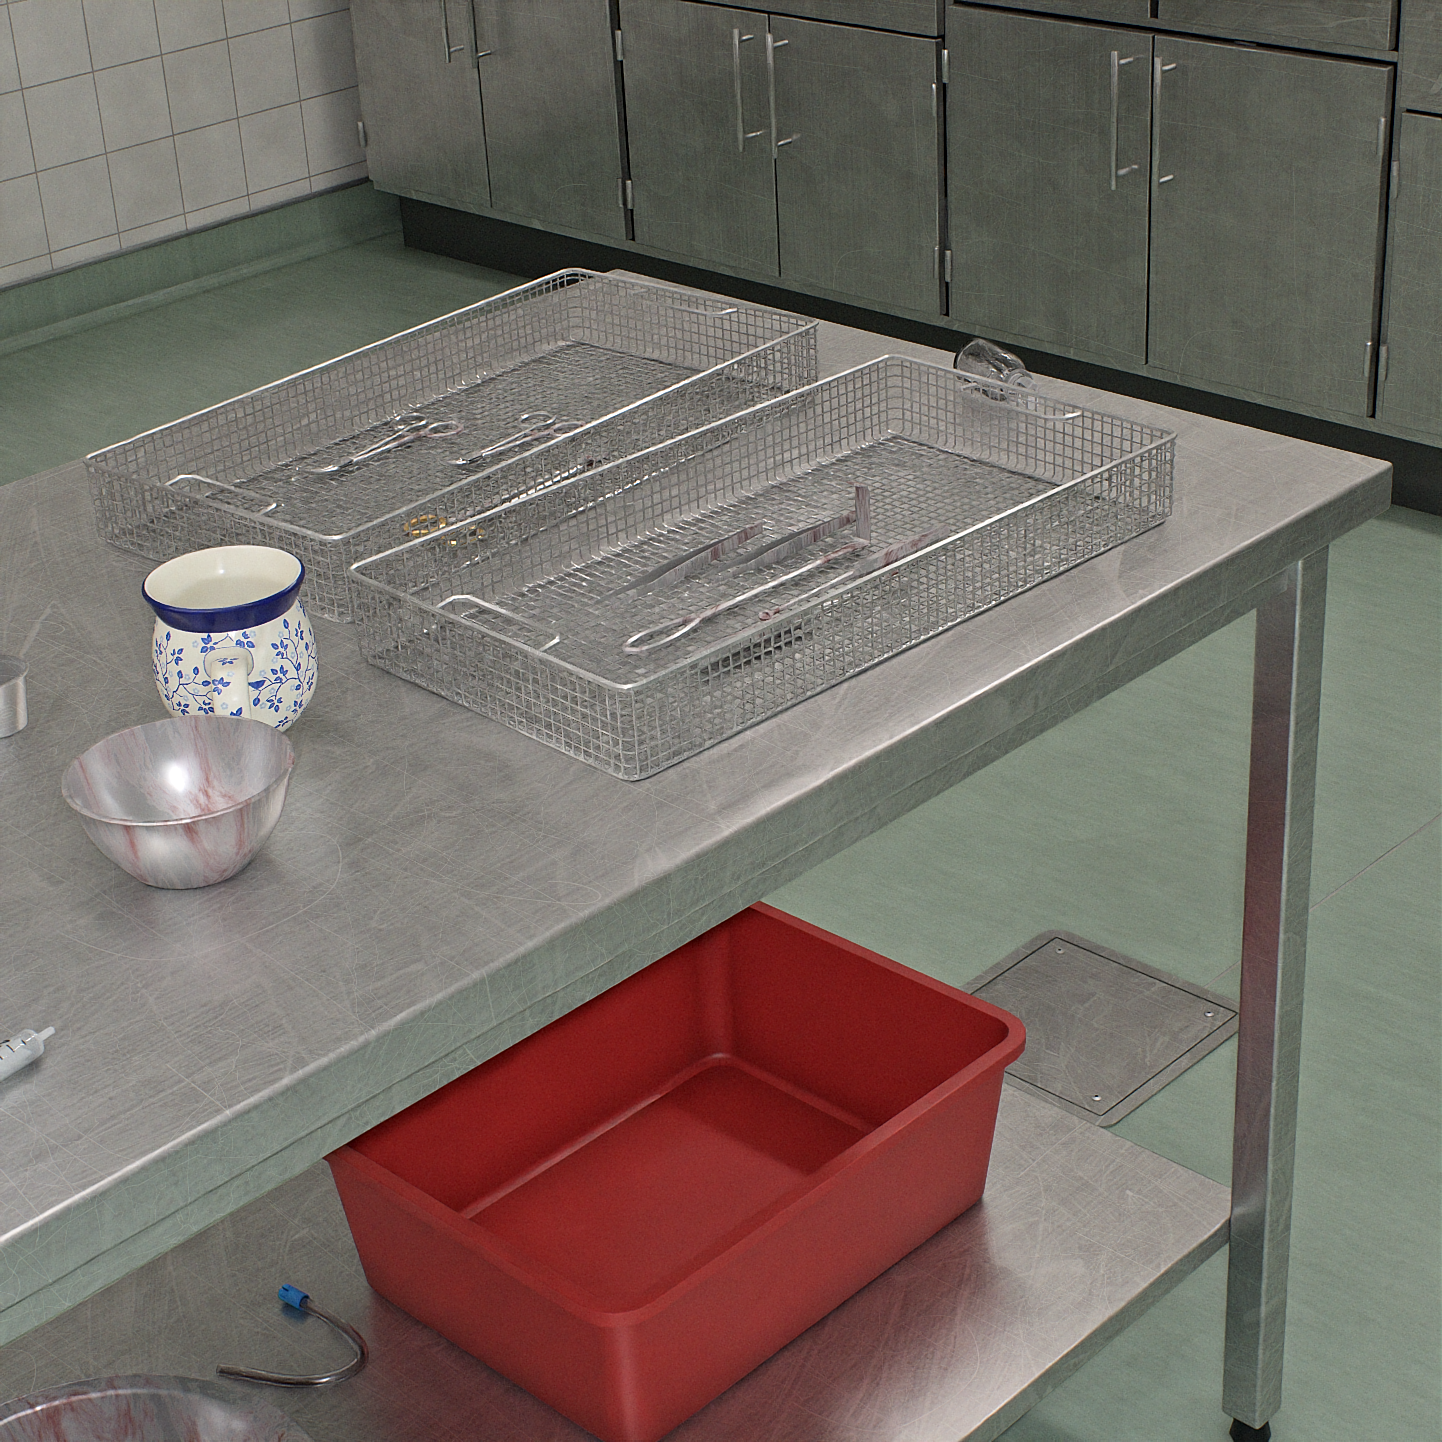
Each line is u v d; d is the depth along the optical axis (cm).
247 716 141.3
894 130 417.1
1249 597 177.3
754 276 453.8
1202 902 290.9
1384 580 363.2
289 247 523.0
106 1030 123.9
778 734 147.1
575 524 168.1
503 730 149.3
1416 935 282.7
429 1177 208.7
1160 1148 251.7
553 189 479.0
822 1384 192.5
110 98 484.6
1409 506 384.8
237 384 460.0
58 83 476.0
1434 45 346.7
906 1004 212.6
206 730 140.7
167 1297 205.2
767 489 178.4
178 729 140.6
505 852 136.9
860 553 167.9
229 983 127.0
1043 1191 211.3
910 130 414.8
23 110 472.4
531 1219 211.1
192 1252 210.0
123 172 491.0
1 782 146.9
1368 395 373.8
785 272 445.4
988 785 317.2
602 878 134.0
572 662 155.9
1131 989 275.8
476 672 149.3
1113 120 381.6
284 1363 197.6
